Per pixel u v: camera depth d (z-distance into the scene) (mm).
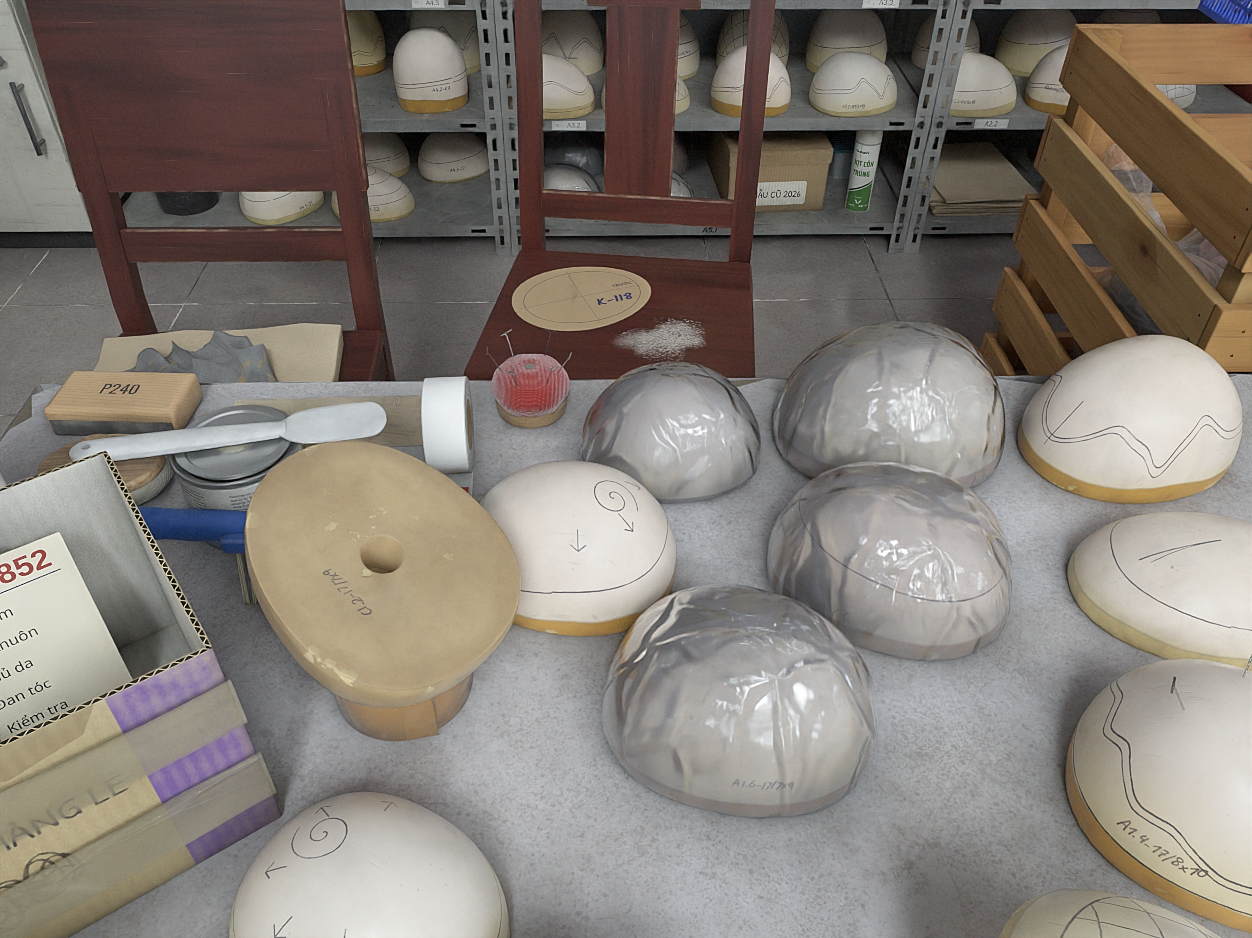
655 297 1577
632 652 659
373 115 2355
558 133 2934
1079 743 647
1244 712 578
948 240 2649
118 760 527
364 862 523
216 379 1299
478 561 641
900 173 2761
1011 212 2576
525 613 741
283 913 518
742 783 618
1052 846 625
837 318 2361
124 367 1363
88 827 540
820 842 626
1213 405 835
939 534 706
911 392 825
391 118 2342
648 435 831
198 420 815
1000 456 907
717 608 647
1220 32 1541
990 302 2419
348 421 809
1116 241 1427
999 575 723
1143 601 732
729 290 1594
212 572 795
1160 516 771
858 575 713
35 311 2365
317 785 654
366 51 2506
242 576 759
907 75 2569
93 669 659
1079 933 437
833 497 734
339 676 574
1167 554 736
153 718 526
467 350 2254
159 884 600
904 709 701
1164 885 590
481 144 2718
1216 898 575
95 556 679
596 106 2403
